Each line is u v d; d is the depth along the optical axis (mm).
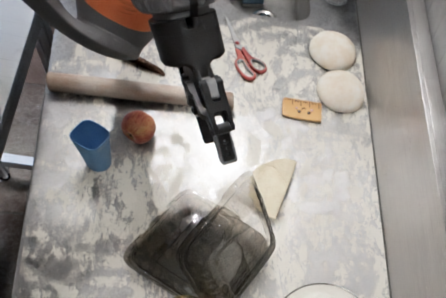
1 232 1867
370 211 1223
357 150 1280
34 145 2020
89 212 1050
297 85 1308
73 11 1219
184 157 1151
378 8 1273
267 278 1095
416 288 1013
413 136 1038
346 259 1160
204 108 582
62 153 1082
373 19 1312
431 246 946
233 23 1330
